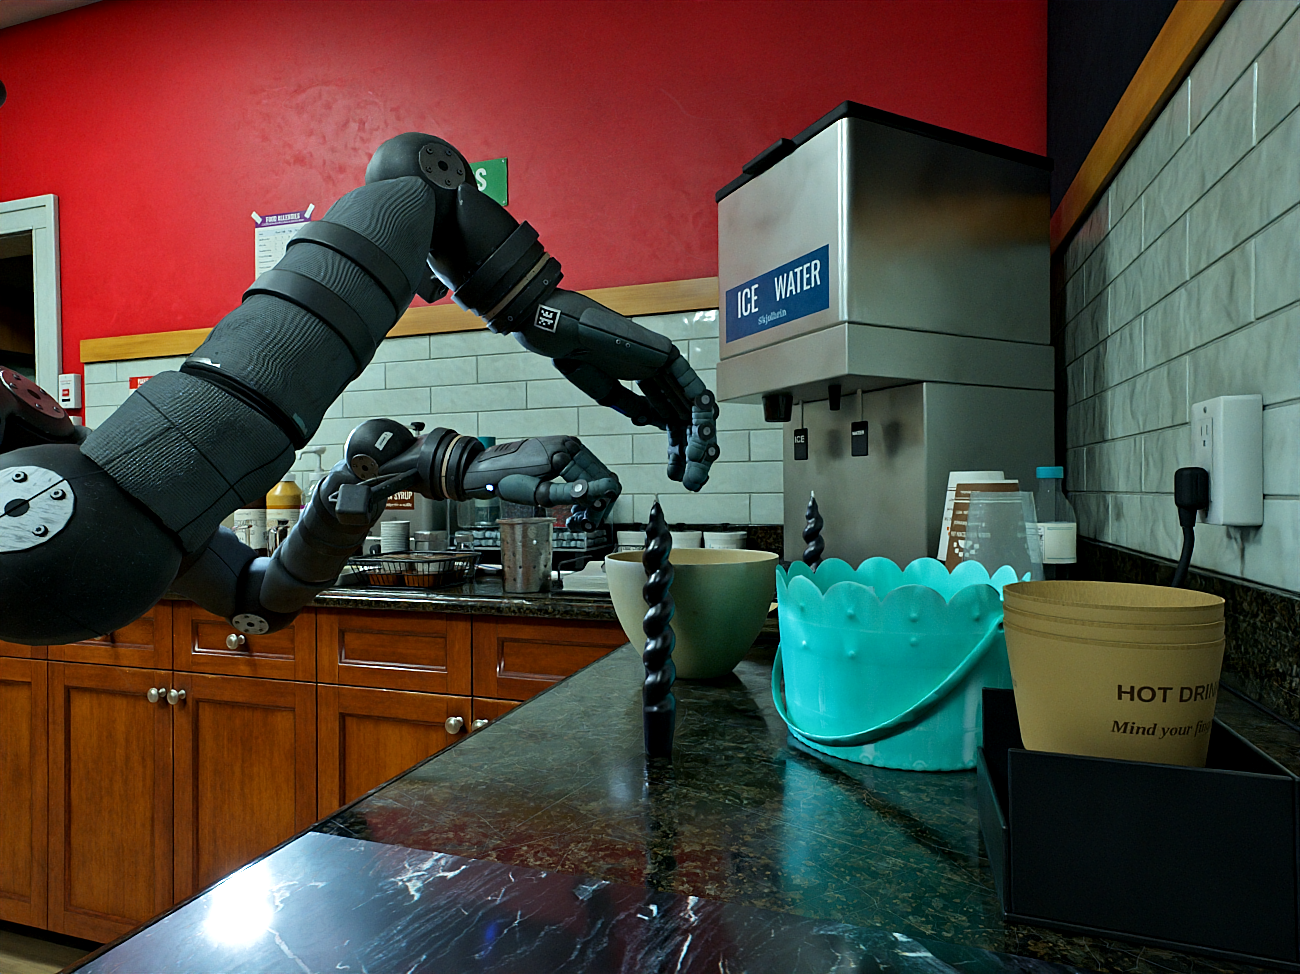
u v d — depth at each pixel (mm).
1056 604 329
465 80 2051
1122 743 318
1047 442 1308
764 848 385
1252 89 667
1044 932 313
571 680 726
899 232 1150
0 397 580
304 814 1470
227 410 313
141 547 292
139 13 2434
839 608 499
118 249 2477
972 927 316
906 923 319
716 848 385
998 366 1251
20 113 2617
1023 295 1279
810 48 1751
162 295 2418
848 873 360
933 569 639
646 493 1884
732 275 1385
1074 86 1350
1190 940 299
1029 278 1286
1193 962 294
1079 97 1313
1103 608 316
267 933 315
